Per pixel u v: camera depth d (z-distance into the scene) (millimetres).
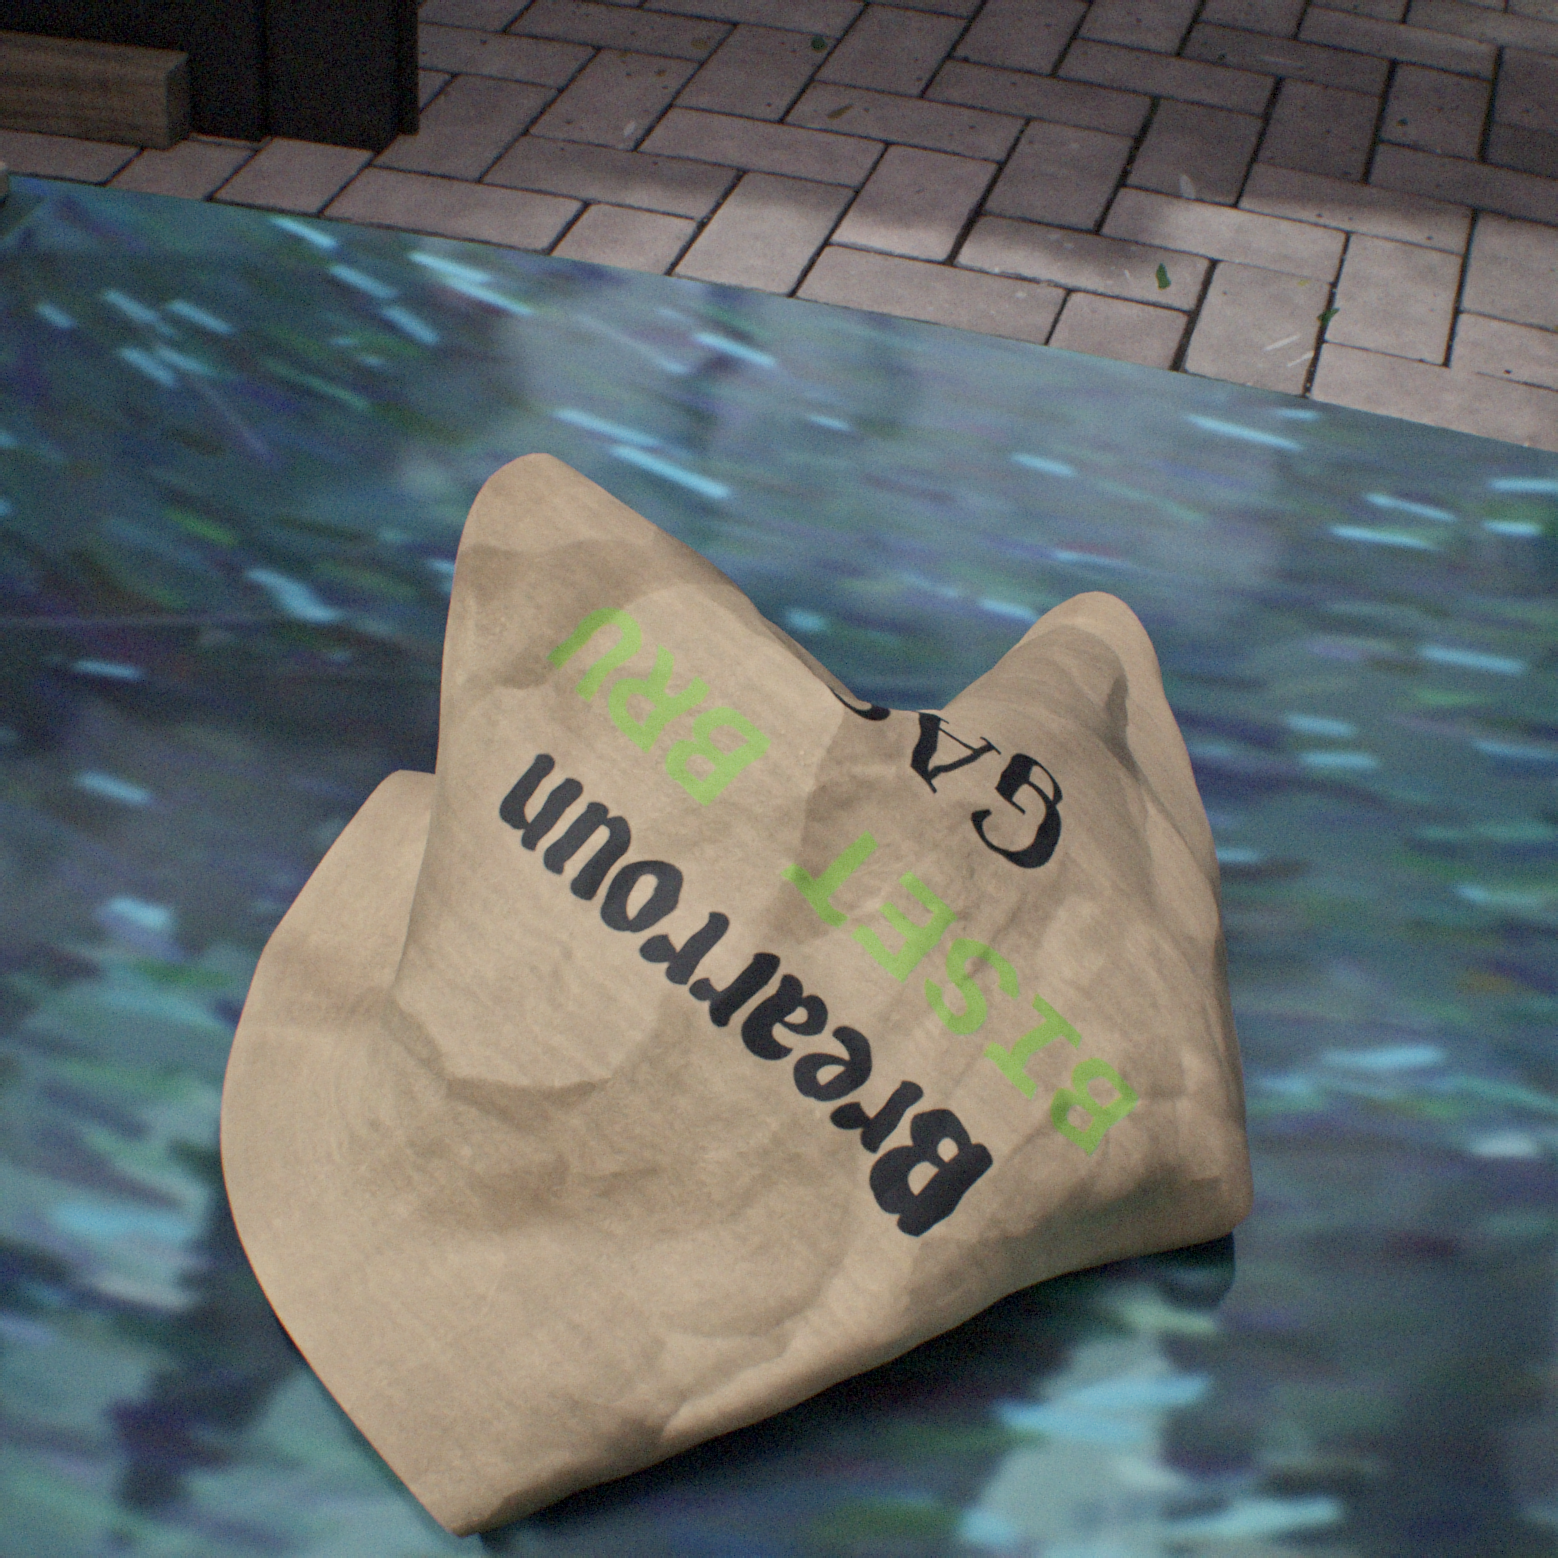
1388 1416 444
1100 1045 449
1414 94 2606
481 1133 443
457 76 2515
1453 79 2646
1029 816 462
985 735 468
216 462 648
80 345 689
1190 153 2457
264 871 536
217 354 688
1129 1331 457
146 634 594
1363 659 610
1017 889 453
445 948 450
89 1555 409
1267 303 2240
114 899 527
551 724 454
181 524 627
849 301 2201
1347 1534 425
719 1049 437
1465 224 2386
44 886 529
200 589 608
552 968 441
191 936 520
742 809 446
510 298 715
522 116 2445
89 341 691
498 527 472
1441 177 2460
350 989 508
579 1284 433
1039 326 2185
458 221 2278
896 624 610
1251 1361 453
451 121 2431
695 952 440
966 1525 424
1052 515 647
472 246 737
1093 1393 446
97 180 2327
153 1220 464
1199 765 577
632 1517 422
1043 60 2601
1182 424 683
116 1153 475
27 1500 416
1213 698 595
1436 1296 465
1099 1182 442
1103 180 2399
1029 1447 437
